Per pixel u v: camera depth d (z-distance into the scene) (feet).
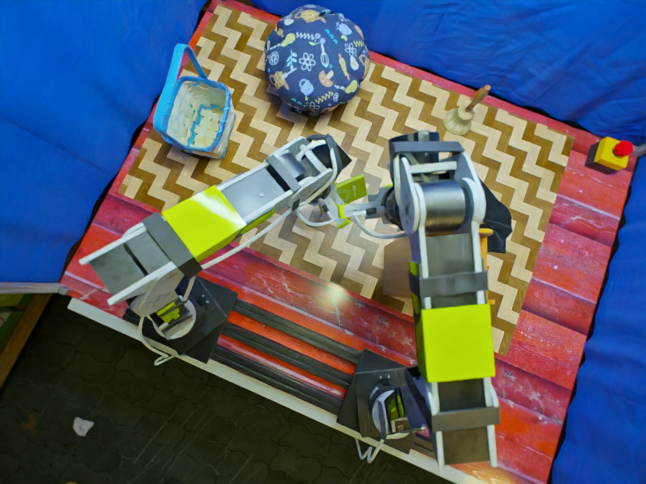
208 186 2.765
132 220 2.727
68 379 4.924
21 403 4.868
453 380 1.018
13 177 2.021
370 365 2.434
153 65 2.690
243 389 4.906
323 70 2.313
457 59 2.711
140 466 4.736
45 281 2.538
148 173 2.782
